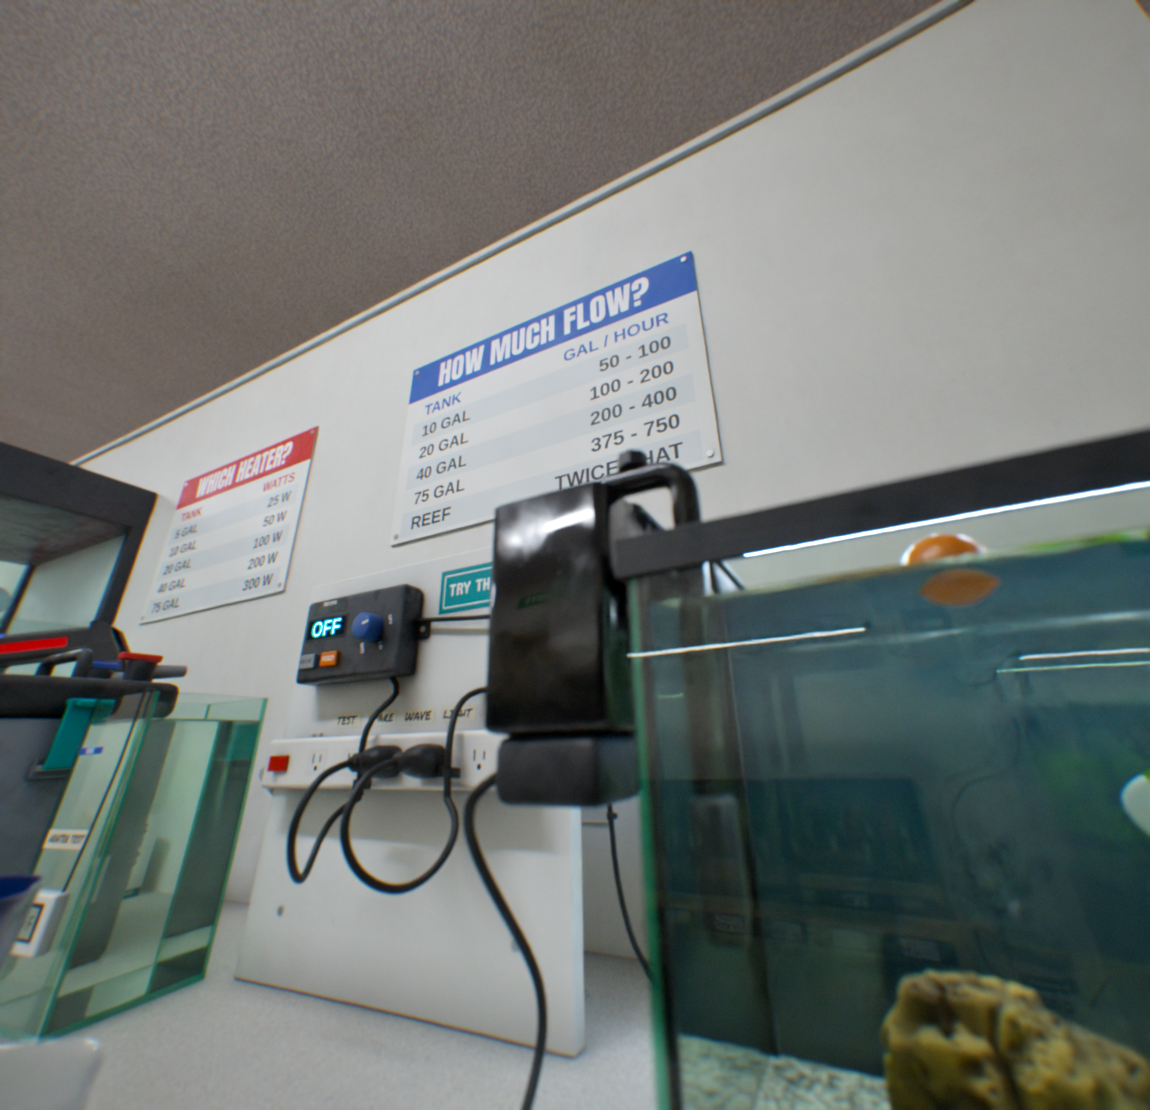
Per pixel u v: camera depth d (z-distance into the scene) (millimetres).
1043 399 565
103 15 1286
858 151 788
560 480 828
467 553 601
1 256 1865
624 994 477
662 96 1443
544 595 303
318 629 629
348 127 1493
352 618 609
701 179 924
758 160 876
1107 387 543
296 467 1207
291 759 574
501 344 1013
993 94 718
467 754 473
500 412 947
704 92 1438
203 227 1762
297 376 1370
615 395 836
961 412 597
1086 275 588
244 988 526
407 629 576
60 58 1361
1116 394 538
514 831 462
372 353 1234
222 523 1278
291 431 1286
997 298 623
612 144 1553
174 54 1347
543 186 1662
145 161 1574
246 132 1503
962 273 652
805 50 1364
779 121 885
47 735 649
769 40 1342
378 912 496
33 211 1717
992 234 652
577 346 914
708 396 755
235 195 1665
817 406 680
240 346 2267
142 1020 480
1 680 625
